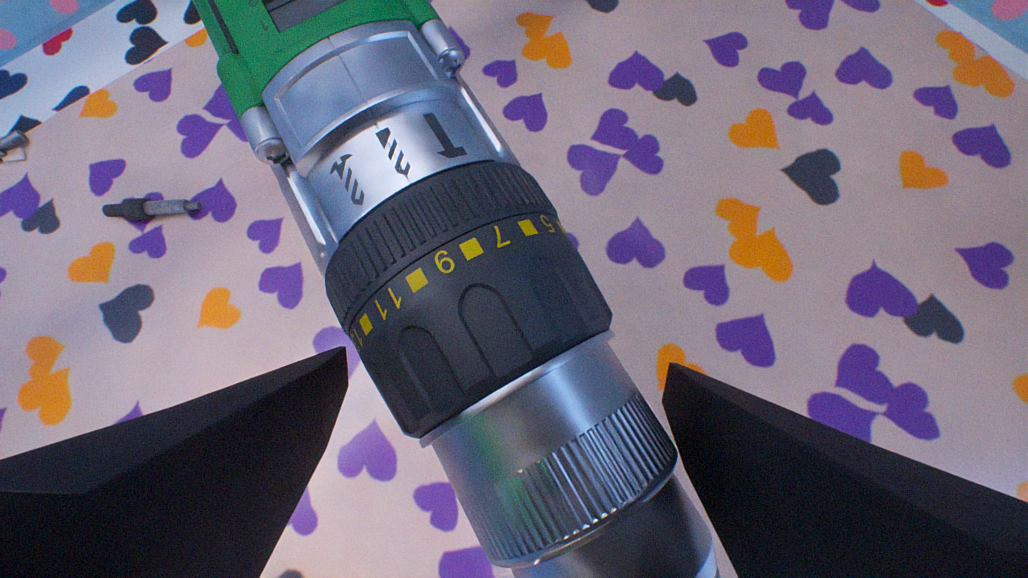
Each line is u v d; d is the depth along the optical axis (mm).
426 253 77
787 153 321
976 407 267
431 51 91
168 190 352
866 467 52
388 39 90
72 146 369
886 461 54
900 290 289
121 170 359
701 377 84
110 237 343
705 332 291
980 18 340
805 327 286
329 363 86
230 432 60
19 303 333
